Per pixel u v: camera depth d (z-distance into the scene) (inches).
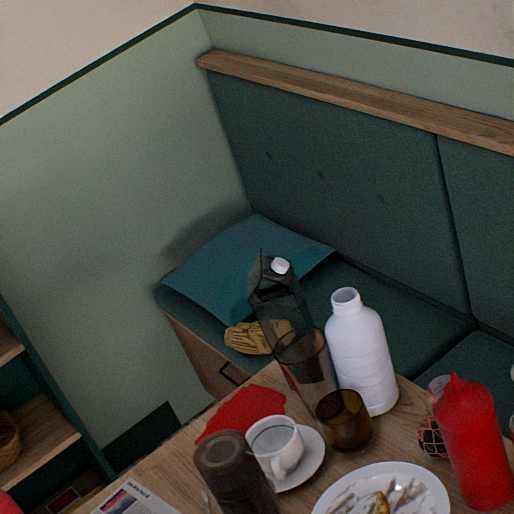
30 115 91.47
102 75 94.24
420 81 72.75
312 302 91.16
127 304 103.86
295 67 87.35
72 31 91.14
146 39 95.59
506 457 50.23
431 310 83.92
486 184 68.61
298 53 85.81
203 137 102.67
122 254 101.66
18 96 90.23
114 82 95.17
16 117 90.76
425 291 83.94
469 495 50.95
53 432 94.07
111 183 98.43
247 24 90.51
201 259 97.34
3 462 91.32
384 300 87.45
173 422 111.75
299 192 94.89
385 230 84.43
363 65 78.10
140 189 100.47
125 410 107.91
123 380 106.54
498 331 78.39
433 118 70.41
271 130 93.06
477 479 49.73
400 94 75.46
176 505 60.21
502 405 71.80
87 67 93.12
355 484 55.52
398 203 80.26
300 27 82.76
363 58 77.46
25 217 94.41
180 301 99.46
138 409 108.83
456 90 69.62
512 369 69.49
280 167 95.58
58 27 90.25
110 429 107.58
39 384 99.63
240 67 92.14
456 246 76.92
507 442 54.64
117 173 98.45
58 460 104.54
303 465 58.57
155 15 95.30
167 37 96.77
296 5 81.08
